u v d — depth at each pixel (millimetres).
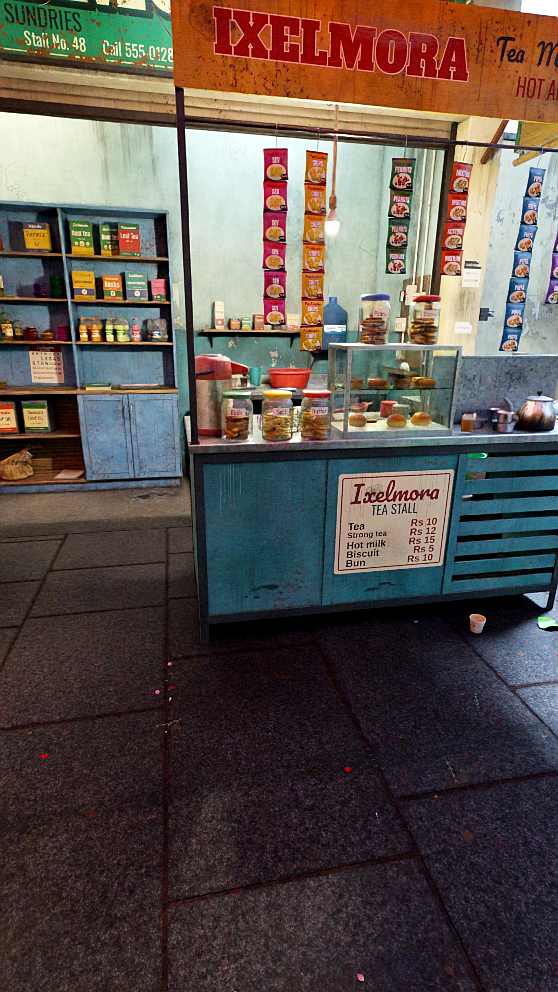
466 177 1773
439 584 2300
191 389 1808
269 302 1777
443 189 3249
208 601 2097
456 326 3346
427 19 1588
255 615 2154
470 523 2230
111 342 3944
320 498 2050
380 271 4309
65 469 4338
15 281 3889
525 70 1688
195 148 3855
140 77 2608
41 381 4141
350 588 2213
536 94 1717
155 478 4221
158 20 2527
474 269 3251
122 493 4105
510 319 1965
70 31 2475
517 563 2349
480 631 2265
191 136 3826
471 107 1690
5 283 3880
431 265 3483
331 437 2025
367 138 3043
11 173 3683
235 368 2011
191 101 2818
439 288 3387
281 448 1935
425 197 3517
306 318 1816
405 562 2226
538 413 2186
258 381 4327
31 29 2445
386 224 4147
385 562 2206
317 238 1743
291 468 1985
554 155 4388
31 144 3654
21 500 3913
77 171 3756
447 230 1815
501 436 2106
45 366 4112
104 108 2750
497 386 2321
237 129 2899
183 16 1468
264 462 1956
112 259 3829
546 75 1705
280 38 1529
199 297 4184
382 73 1609
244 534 2034
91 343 3918
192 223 4006
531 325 4834
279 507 2027
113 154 3766
